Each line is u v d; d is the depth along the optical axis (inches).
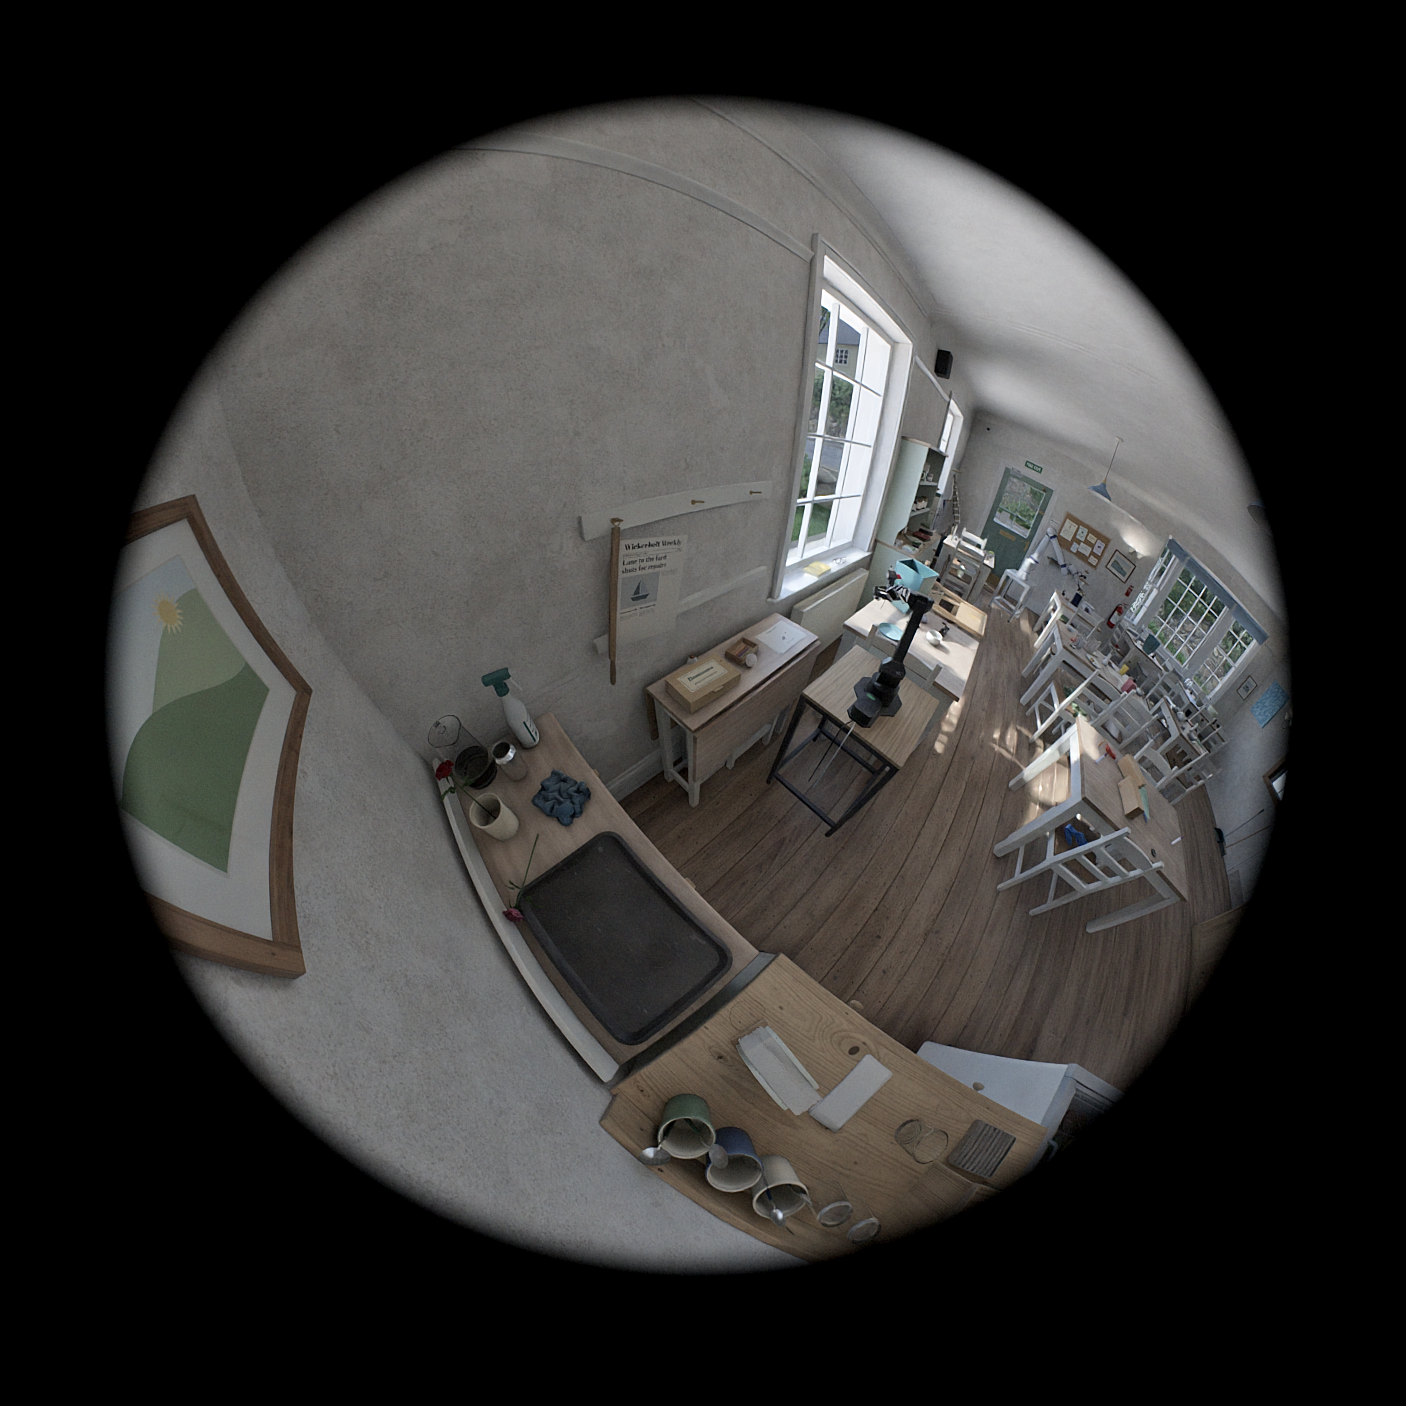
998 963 33.51
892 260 20.58
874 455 67.18
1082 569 105.30
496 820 23.66
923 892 48.40
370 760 16.67
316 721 11.54
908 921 44.74
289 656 10.23
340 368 6.36
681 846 58.14
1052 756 49.64
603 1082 11.63
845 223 13.70
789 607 70.69
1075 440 62.82
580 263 10.88
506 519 23.06
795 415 37.09
